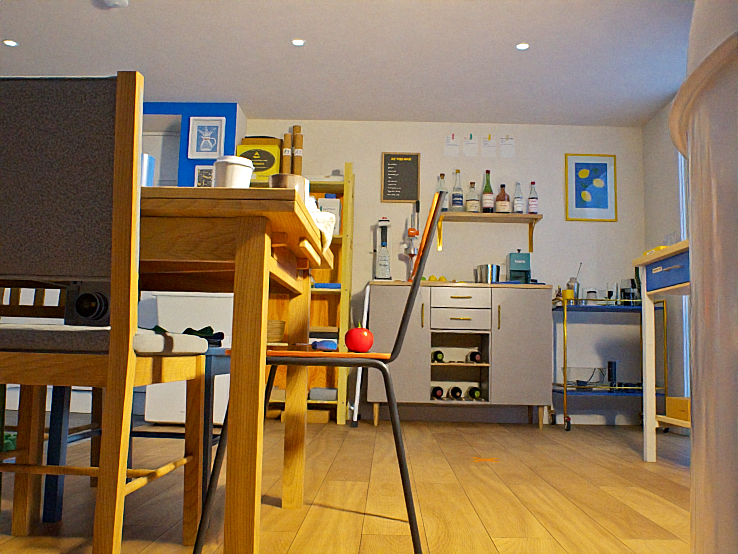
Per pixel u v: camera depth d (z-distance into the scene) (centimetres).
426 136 474.3
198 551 135.7
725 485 22.4
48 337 113.4
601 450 323.2
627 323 457.9
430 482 234.9
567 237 465.0
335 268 462.6
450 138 473.8
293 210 123.3
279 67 388.3
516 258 446.5
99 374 112.7
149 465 252.6
